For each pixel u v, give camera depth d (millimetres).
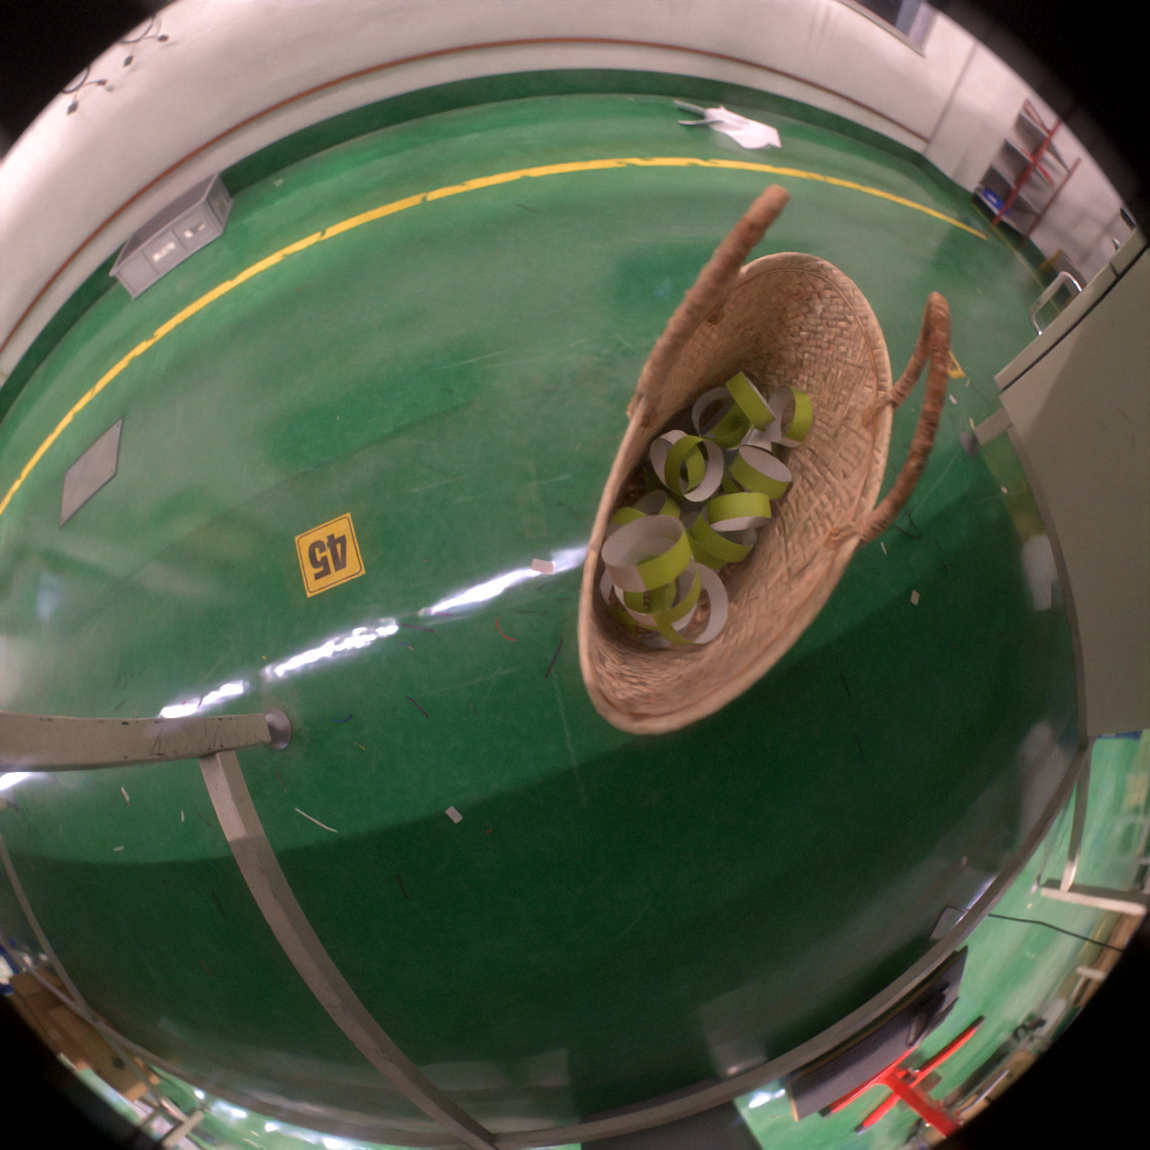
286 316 706
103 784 501
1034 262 1206
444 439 637
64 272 569
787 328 426
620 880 506
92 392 704
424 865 509
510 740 548
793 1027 414
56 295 618
